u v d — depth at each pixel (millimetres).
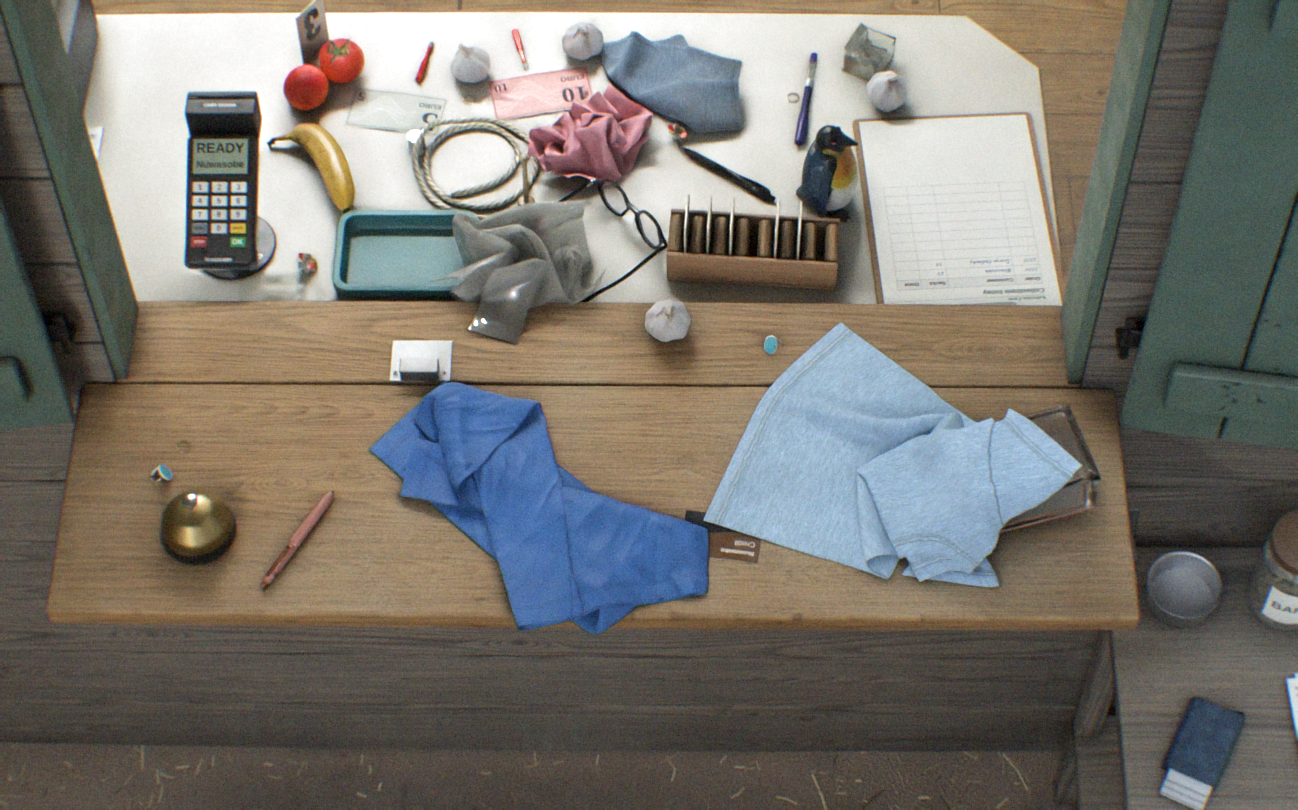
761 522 2701
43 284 2655
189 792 3571
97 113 3079
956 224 2979
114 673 3402
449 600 2650
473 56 3075
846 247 2964
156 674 3403
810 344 2835
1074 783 3505
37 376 2683
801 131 3048
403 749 3612
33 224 2568
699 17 3167
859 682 3409
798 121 3059
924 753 3610
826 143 2894
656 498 2721
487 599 2651
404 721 3515
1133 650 2981
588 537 2674
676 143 3052
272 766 3595
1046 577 2667
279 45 3141
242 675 3403
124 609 2642
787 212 2993
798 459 2746
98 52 3135
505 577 2652
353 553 2681
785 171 3028
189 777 3584
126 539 2689
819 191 2917
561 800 3568
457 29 3155
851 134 3061
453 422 2737
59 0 3035
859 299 2922
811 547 2684
